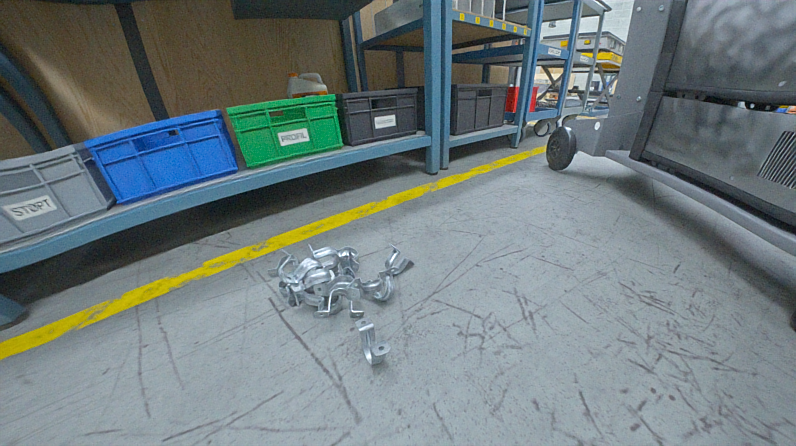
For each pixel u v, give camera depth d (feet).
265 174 1.971
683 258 1.479
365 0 2.696
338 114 2.544
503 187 2.739
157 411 0.827
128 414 0.791
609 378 0.897
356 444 0.780
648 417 0.738
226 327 1.239
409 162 3.824
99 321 1.230
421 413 0.865
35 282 1.554
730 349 0.874
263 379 0.991
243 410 0.872
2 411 0.742
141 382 0.929
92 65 2.100
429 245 1.828
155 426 0.772
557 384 0.910
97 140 1.276
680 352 0.928
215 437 0.774
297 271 1.259
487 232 1.939
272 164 2.145
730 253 1.457
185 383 0.953
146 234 2.251
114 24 2.070
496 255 1.676
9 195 1.048
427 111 2.807
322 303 1.215
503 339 1.116
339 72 4.082
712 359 0.860
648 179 2.807
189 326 1.239
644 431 0.701
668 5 1.678
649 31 1.901
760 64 0.997
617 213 2.088
